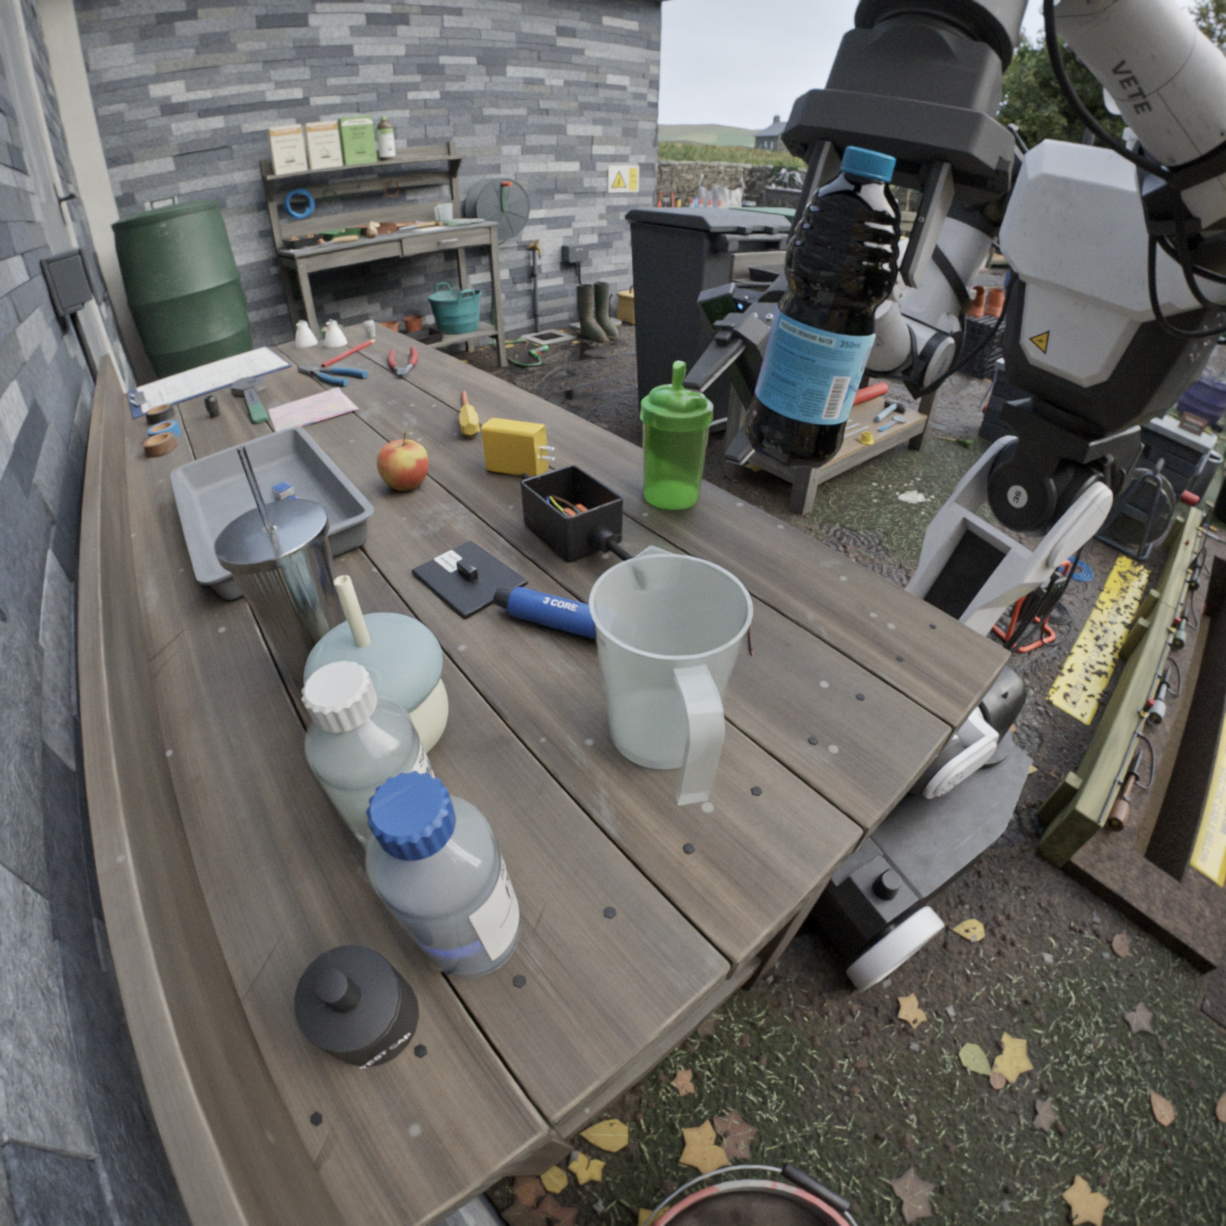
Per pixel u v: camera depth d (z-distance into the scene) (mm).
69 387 851
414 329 3468
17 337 583
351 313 3357
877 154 225
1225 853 1113
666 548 588
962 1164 753
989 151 222
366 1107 227
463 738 406
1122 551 2231
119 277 2369
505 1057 253
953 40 212
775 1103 862
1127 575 2103
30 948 209
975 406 3492
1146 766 1336
